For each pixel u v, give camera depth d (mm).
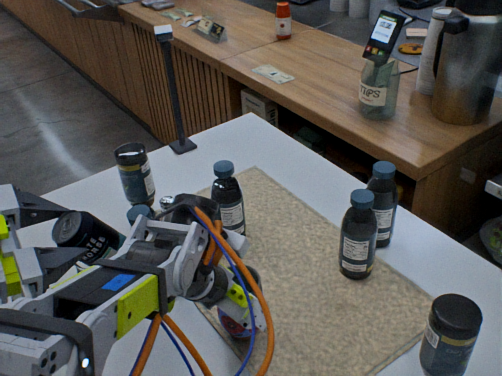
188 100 2292
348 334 890
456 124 1382
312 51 1846
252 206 1189
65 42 3647
